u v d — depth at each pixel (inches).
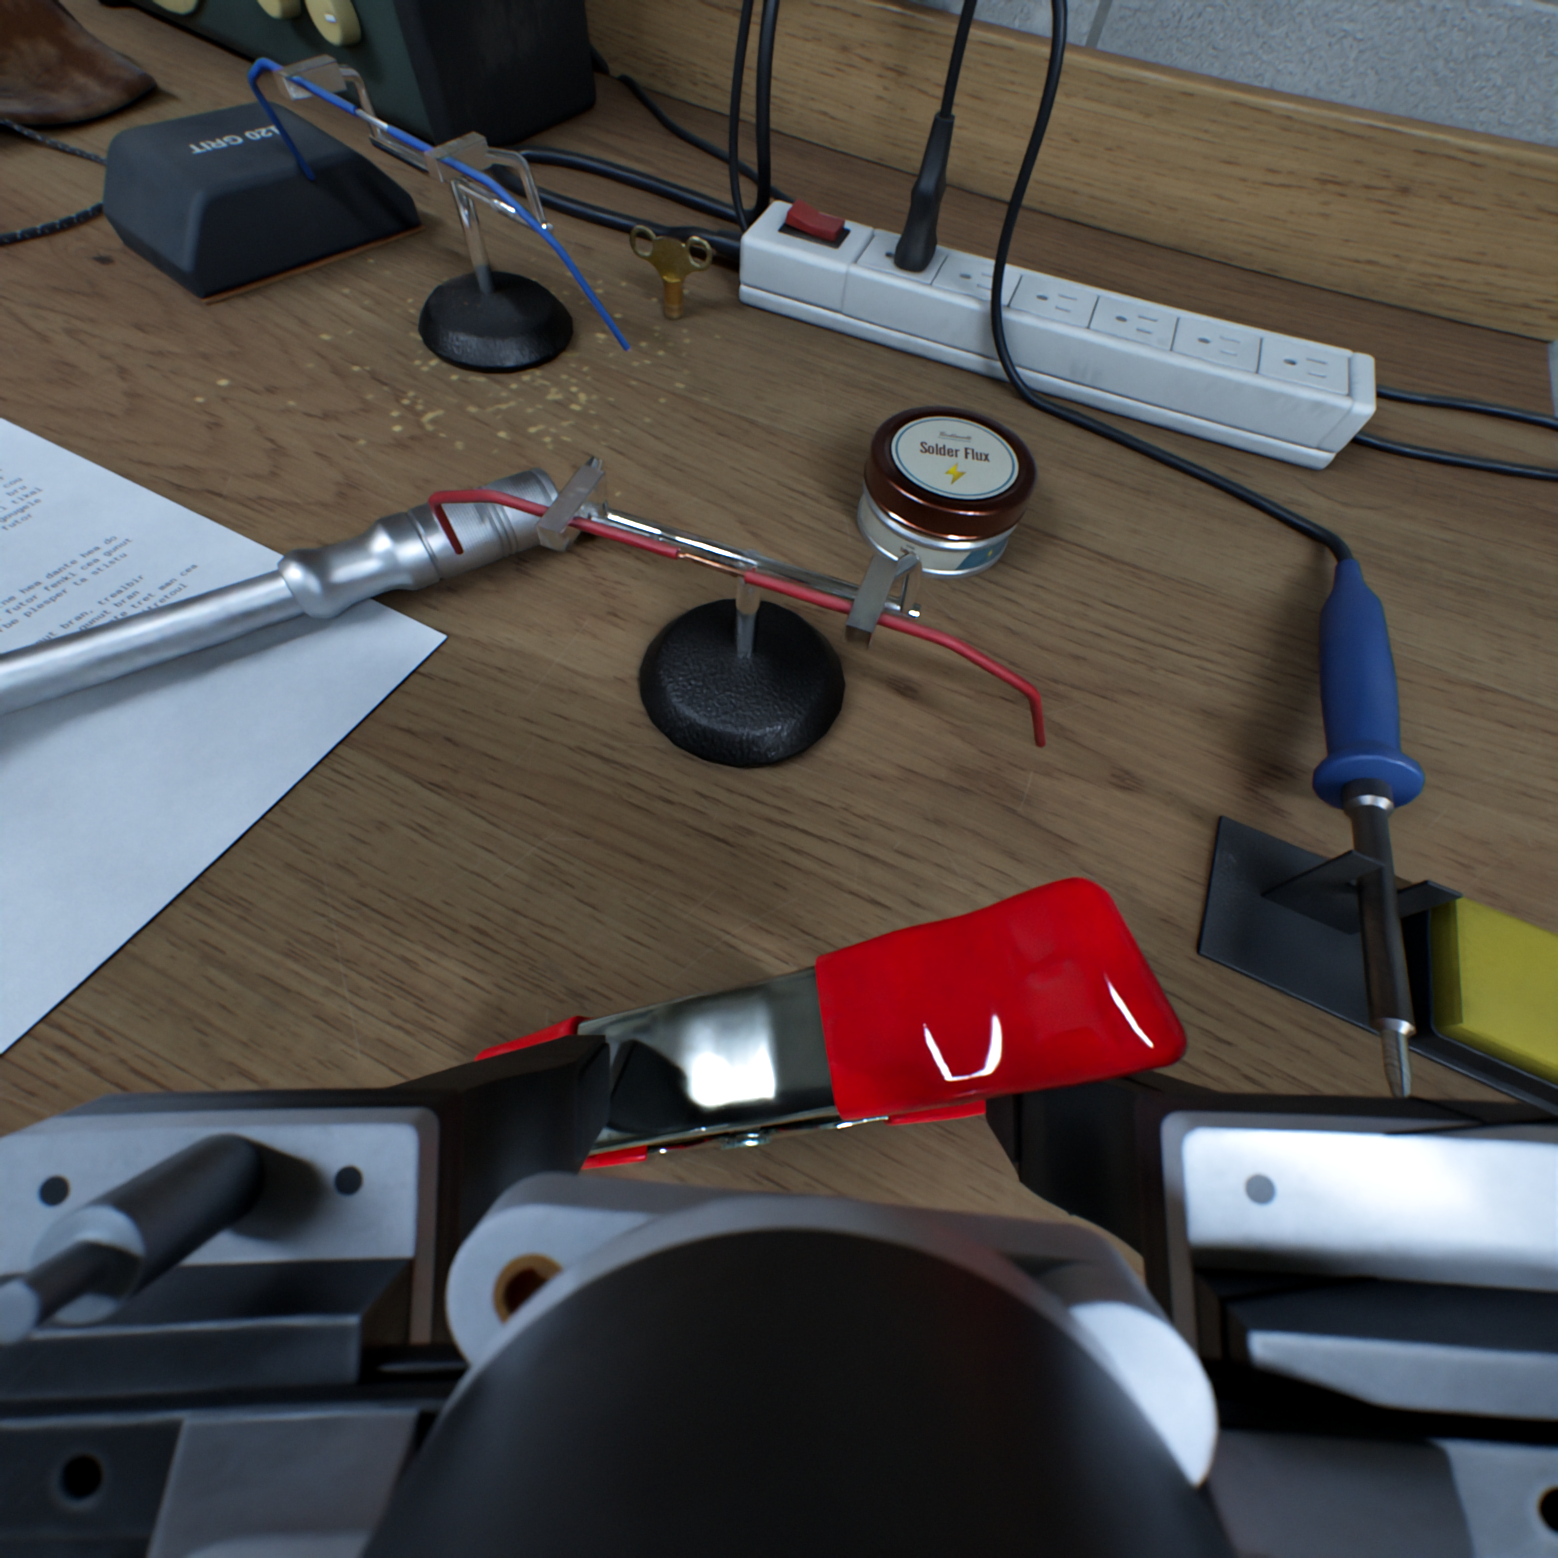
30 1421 2.45
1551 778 10.49
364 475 11.76
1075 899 4.33
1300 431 13.37
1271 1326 2.46
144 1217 2.42
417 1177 2.85
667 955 8.17
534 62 17.46
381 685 9.67
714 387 13.77
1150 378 13.54
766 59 14.07
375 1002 7.67
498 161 10.68
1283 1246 2.74
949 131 12.47
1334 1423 2.36
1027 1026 4.35
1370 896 7.86
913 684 10.45
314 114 17.87
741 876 8.73
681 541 8.14
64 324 12.99
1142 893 9.04
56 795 8.54
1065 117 17.12
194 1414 2.44
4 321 12.87
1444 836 9.84
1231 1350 2.53
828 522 12.07
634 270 15.71
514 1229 2.14
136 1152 2.89
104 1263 2.35
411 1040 7.51
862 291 14.19
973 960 4.69
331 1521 2.08
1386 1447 2.31
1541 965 8.26
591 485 6.94
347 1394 2.47
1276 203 16.74
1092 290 14.22
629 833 8.90
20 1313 2.17
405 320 14.04
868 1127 7.43
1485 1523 2.31
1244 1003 8.43
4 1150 2.90
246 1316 2.55
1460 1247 2.73
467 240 12.64
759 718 9.21
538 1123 4.71
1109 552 12.26
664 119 19.30
